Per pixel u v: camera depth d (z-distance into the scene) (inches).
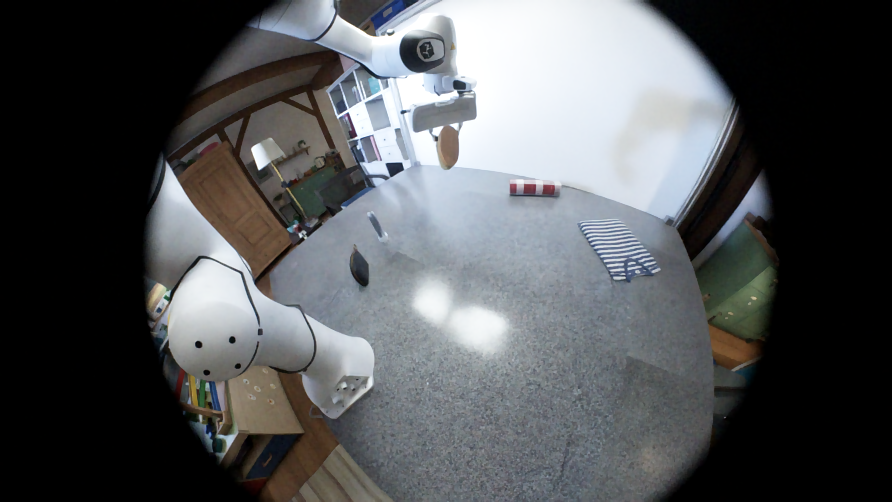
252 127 50.08
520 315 15.60
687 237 36.40
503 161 35.55
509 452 8.18
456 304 17.32
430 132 16.13
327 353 9.49
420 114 13.74
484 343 14.36
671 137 12.84
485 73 22.75
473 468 7.65
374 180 83.54
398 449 8.81
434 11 15.04
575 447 7.32
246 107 40.56
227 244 4.97
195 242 2.93
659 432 5.40
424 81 11.47
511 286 17.85
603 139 20.79
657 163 16.93
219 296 2.82
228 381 17.09
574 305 15.22
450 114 15.00
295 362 7.08
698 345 8.16
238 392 17.69
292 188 81.76
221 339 2.44
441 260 21.58
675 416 5.51
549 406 9.97
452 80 10.99
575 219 23.76
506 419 9.93
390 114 48.18
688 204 15.54
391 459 8.20
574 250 19.81
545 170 31.60
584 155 24.82
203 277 2.64
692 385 6.29
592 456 6.43
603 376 10.33
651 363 9.46
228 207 47.16
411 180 41.36
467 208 28.68
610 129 18.93
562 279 17.41
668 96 9.44
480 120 30.94
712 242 25.83
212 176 34.30
